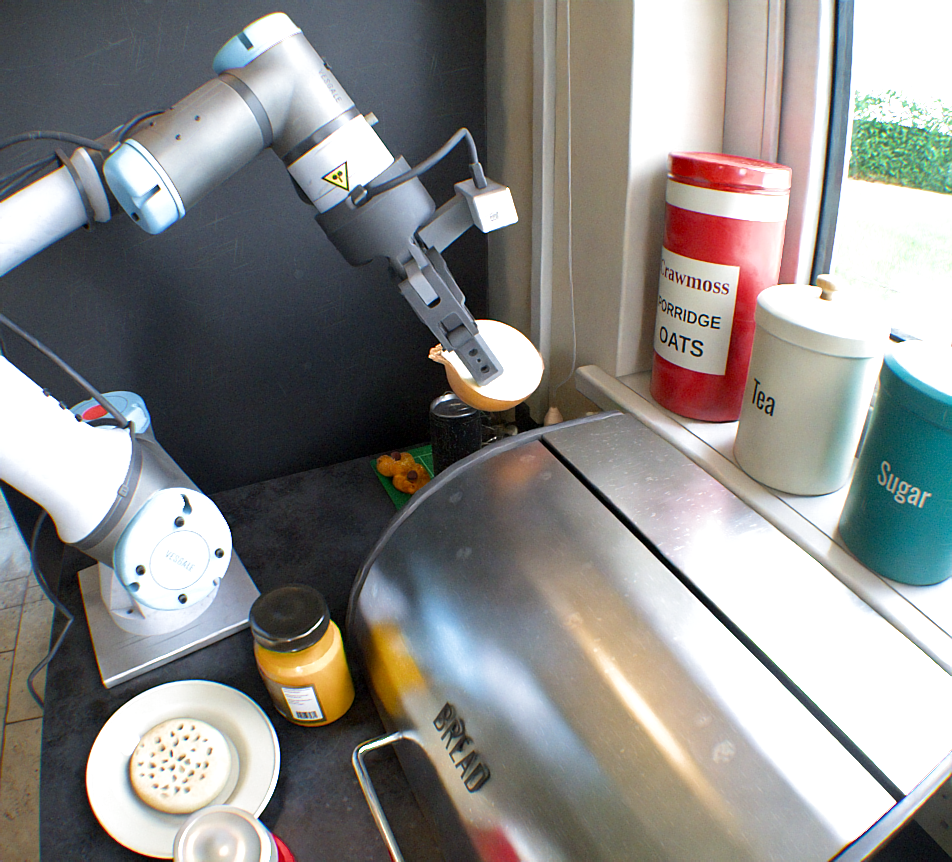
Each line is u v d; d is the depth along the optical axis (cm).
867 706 26.5
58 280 56.8
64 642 50.9
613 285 61.9
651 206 57.4
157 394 68.7
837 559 40.5
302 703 44.0
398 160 39.3
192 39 51.5
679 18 48.5
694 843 23.6
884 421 36.5
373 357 79.7
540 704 32.3
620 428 50.3
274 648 41.6
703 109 54.4
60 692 45.7
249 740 42.9
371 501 72.9
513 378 48.4
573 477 45.0
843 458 45.5
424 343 82.0
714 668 30.3
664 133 54.1
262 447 78.4
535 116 63.7
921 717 25.3
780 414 45.1
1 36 40.6
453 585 40.9
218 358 70.4
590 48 53.8
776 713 27.4
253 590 58.2
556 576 37.8
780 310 42.6
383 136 66.6
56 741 41.1
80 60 46.7
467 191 42.0
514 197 76.3
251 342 71.5
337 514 70.7
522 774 30.5
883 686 27.4
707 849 23.2
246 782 39.6
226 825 28.5
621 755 28.3
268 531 67.8
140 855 34.0
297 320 72.9
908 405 33.7
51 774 38.2
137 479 36.9
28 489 31.8
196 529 39.6
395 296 77.1
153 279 62.4
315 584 60.8
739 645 31.3
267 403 76.0
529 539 40.7
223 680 49.6
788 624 31.9
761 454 47.7
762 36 47.3
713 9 49.2
